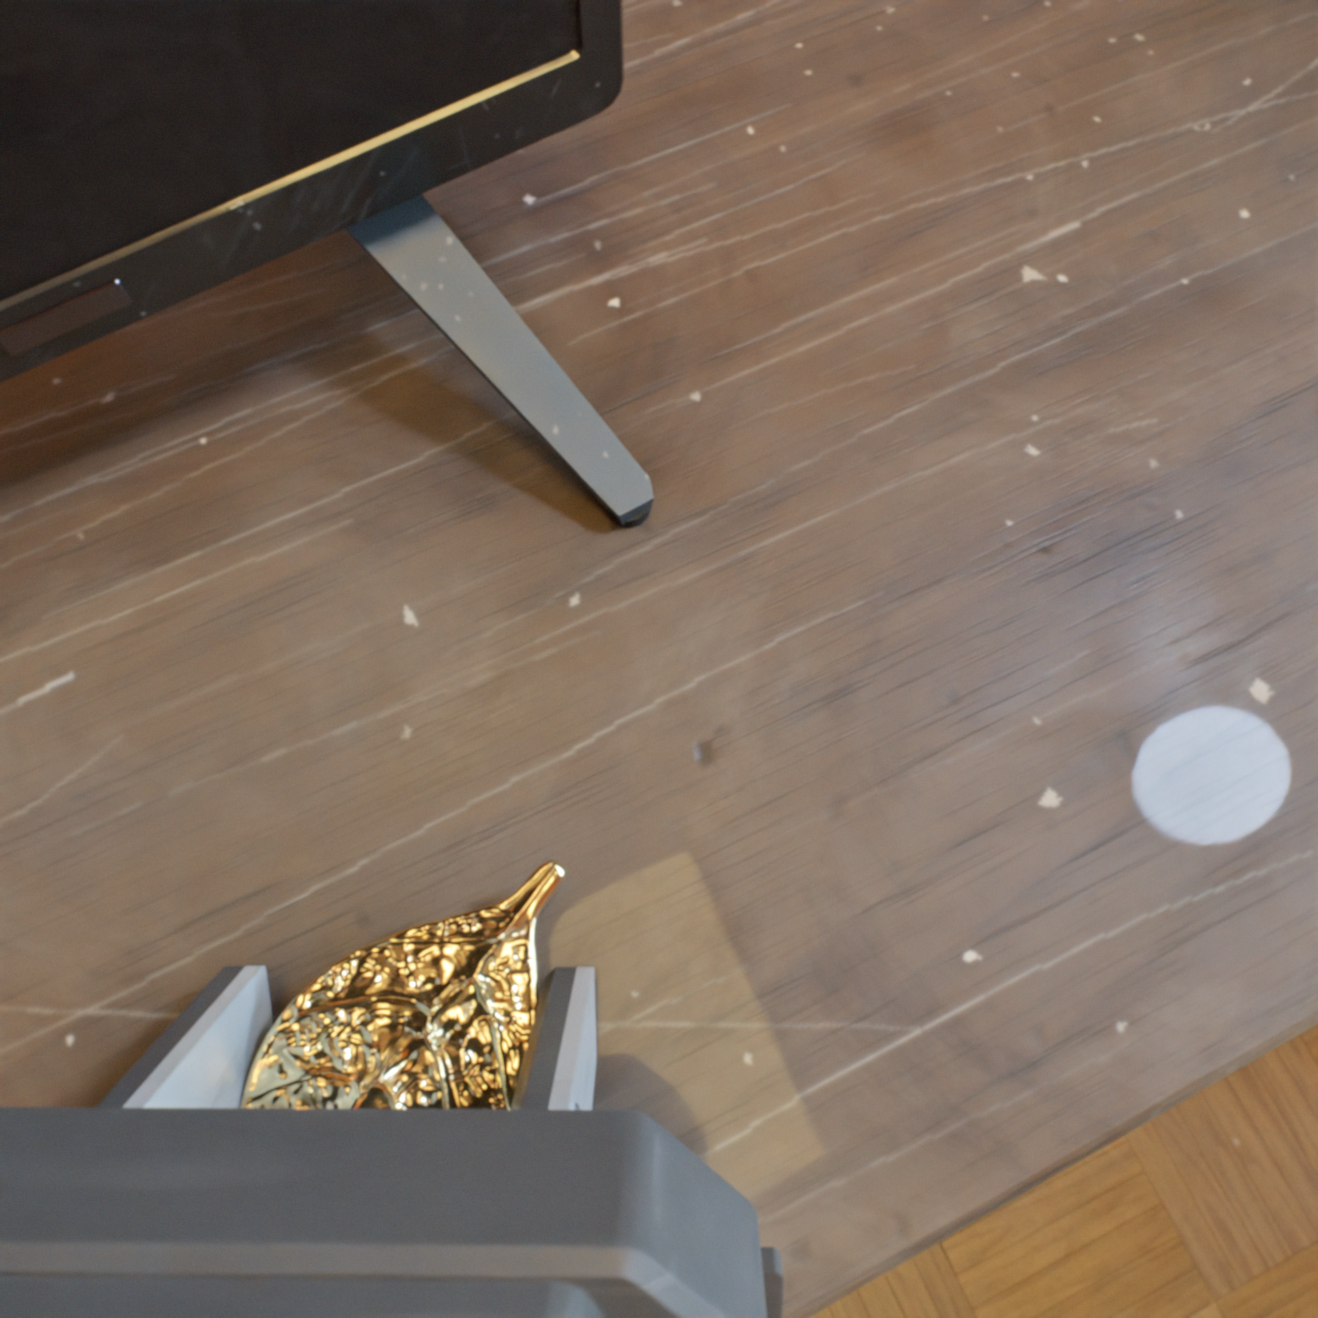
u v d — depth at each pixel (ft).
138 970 0.718
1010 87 0.970
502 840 0.748
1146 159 0.945
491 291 0.777
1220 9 1.003
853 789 0.762
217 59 0.582
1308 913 0.737
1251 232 0.921
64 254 0.631
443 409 0.858
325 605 0.803
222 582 0.809
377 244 0.760
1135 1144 2.996
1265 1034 0.712
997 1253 2.906
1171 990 0.720
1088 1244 2.915
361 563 0.815
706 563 0.817
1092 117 0.960
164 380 0.864
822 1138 0.689
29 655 0.789
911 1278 2.885
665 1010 0.713
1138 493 0.840
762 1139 0.689
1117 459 0.849
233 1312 0.371
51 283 0.640
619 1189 0.412
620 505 0.802
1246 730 0.779
